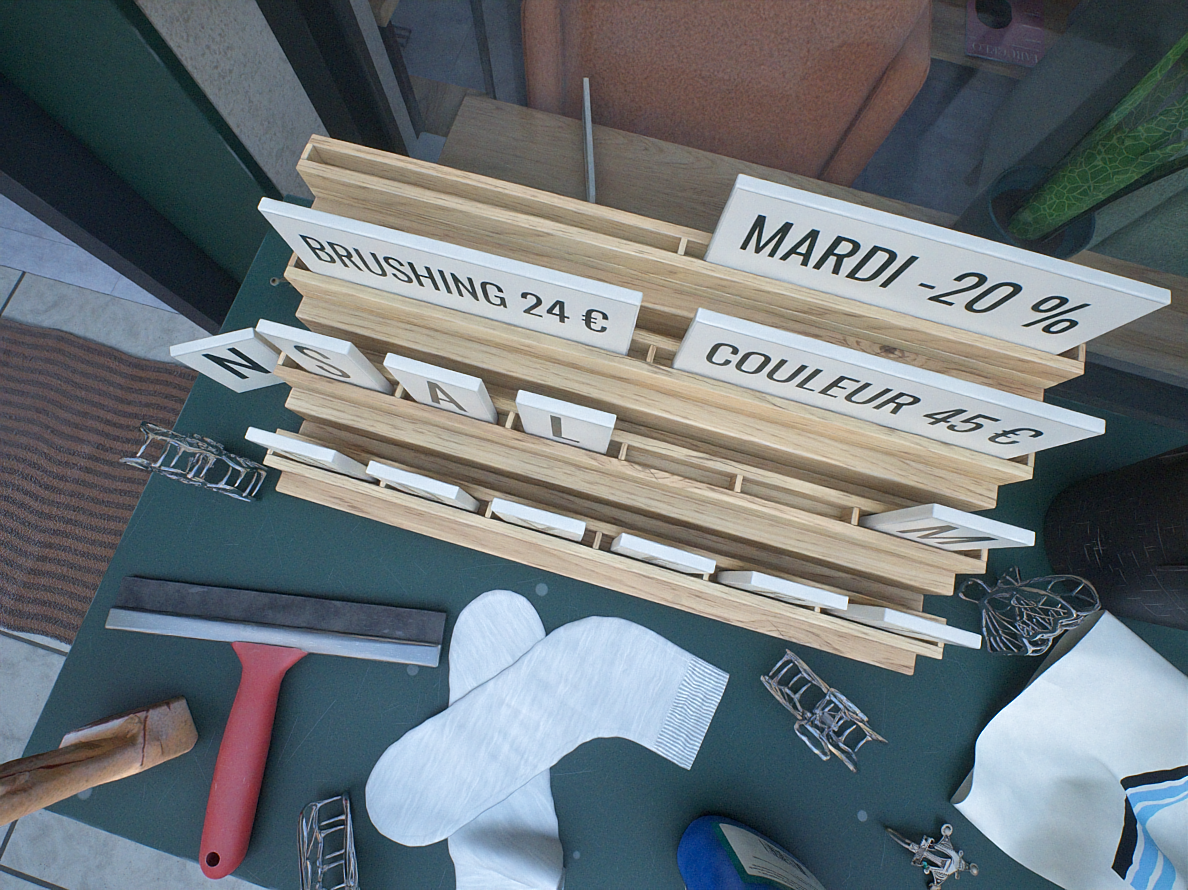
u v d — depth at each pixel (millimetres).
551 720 364
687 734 365
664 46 743
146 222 694
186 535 393
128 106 500
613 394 347
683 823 354
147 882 985
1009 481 326
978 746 365
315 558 390
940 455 318
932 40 1310
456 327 338
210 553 390
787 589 296
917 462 339
